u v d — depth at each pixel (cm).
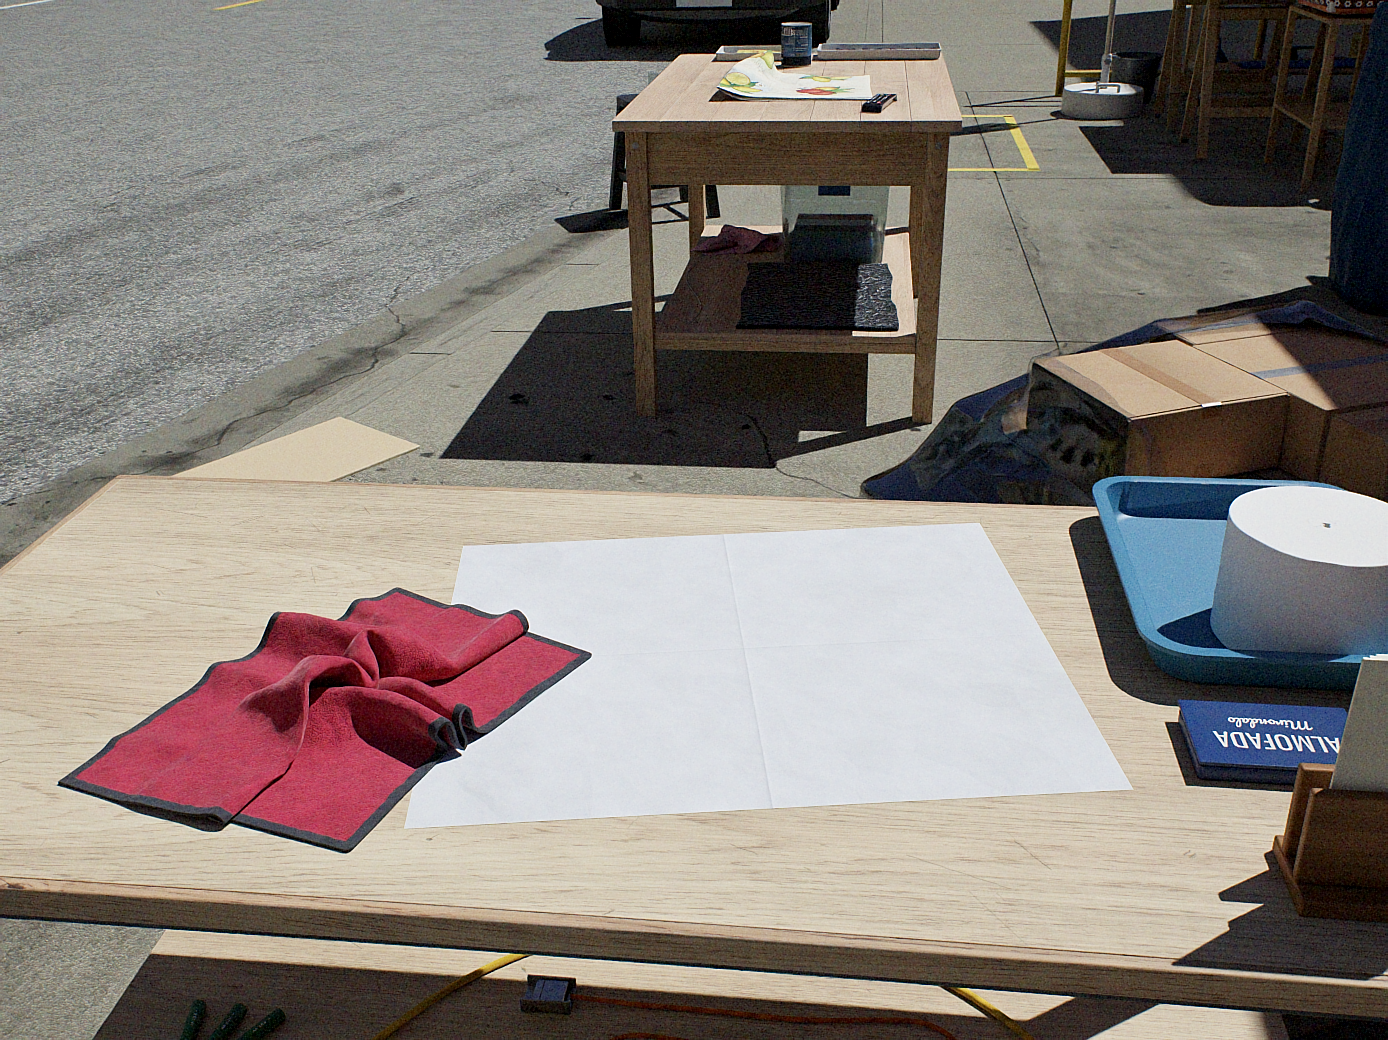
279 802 88.7
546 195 586.6
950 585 113.8
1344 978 73.5
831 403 354.0
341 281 469.2
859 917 78.3
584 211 557.9
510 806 88.2
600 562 118.9
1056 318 415.1
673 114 320.7
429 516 128.2
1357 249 407.0
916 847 83.7
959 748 92.9
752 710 97.6
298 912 80.3
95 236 533.9
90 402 365.6
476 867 82.9
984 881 80.8
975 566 116.8
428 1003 135.0
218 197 594.7
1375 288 405.3
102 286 468.8
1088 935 76.7
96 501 132.8
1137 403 181.7
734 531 123.9
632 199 324.6
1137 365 194.4
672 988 136.9
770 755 92.6
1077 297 434.4
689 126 313.1
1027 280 453.2
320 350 401.8
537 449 329.9
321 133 735.9
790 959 77.2
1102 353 199.7
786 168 318.4
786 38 386.7
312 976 139.5
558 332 413.7
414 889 81.2
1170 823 85.4
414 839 85.4
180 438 341.0
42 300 454.5
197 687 101.4
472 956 141.5
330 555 121.2
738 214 547.7
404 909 79.7
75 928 182.9
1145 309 421.3
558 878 81.8
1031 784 89.2
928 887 80.5
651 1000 135.5
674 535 123.5
